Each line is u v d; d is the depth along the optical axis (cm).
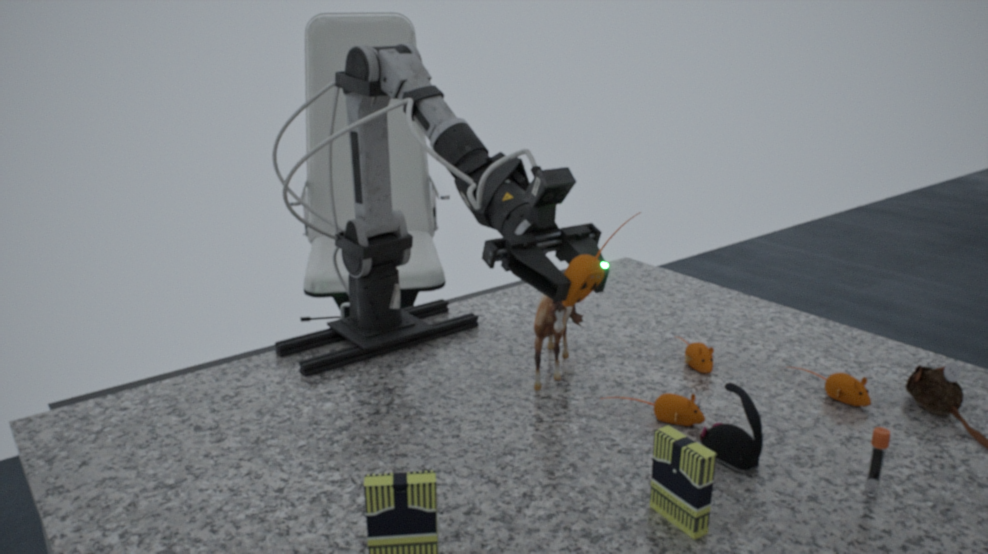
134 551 76.4
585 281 81.7
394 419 101.0
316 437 96.9
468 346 123.1
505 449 93.8
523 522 80.3
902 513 81.1
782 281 381.2
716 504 82.9
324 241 248.7
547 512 81.8
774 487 85.8
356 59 105.5
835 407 103.0
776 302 353.7
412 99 100.8
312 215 260.0
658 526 79.4
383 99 112.8
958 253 422.7
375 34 254.9
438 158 93.9
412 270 223.4
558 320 101.6
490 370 114.7
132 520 81.2
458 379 111.9
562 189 85.2
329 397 107.0
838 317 335.6
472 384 110.4
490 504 83.3
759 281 381.5
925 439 95.1
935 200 541.4
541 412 102.4
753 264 407.4
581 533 78.5
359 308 122.2
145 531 79.4
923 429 97.4
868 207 523.8
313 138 256.1
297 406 104.6
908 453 92.2
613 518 80.8
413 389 109.1
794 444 94.3
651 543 76.9
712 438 90.8
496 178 94.4
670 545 76.6
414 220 265.3
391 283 120.3
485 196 93.4
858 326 325.8
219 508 83.0
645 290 147.2
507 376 112.7
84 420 101.5
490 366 116.0
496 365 116.3
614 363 116.6
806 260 413.1
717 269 400.0
